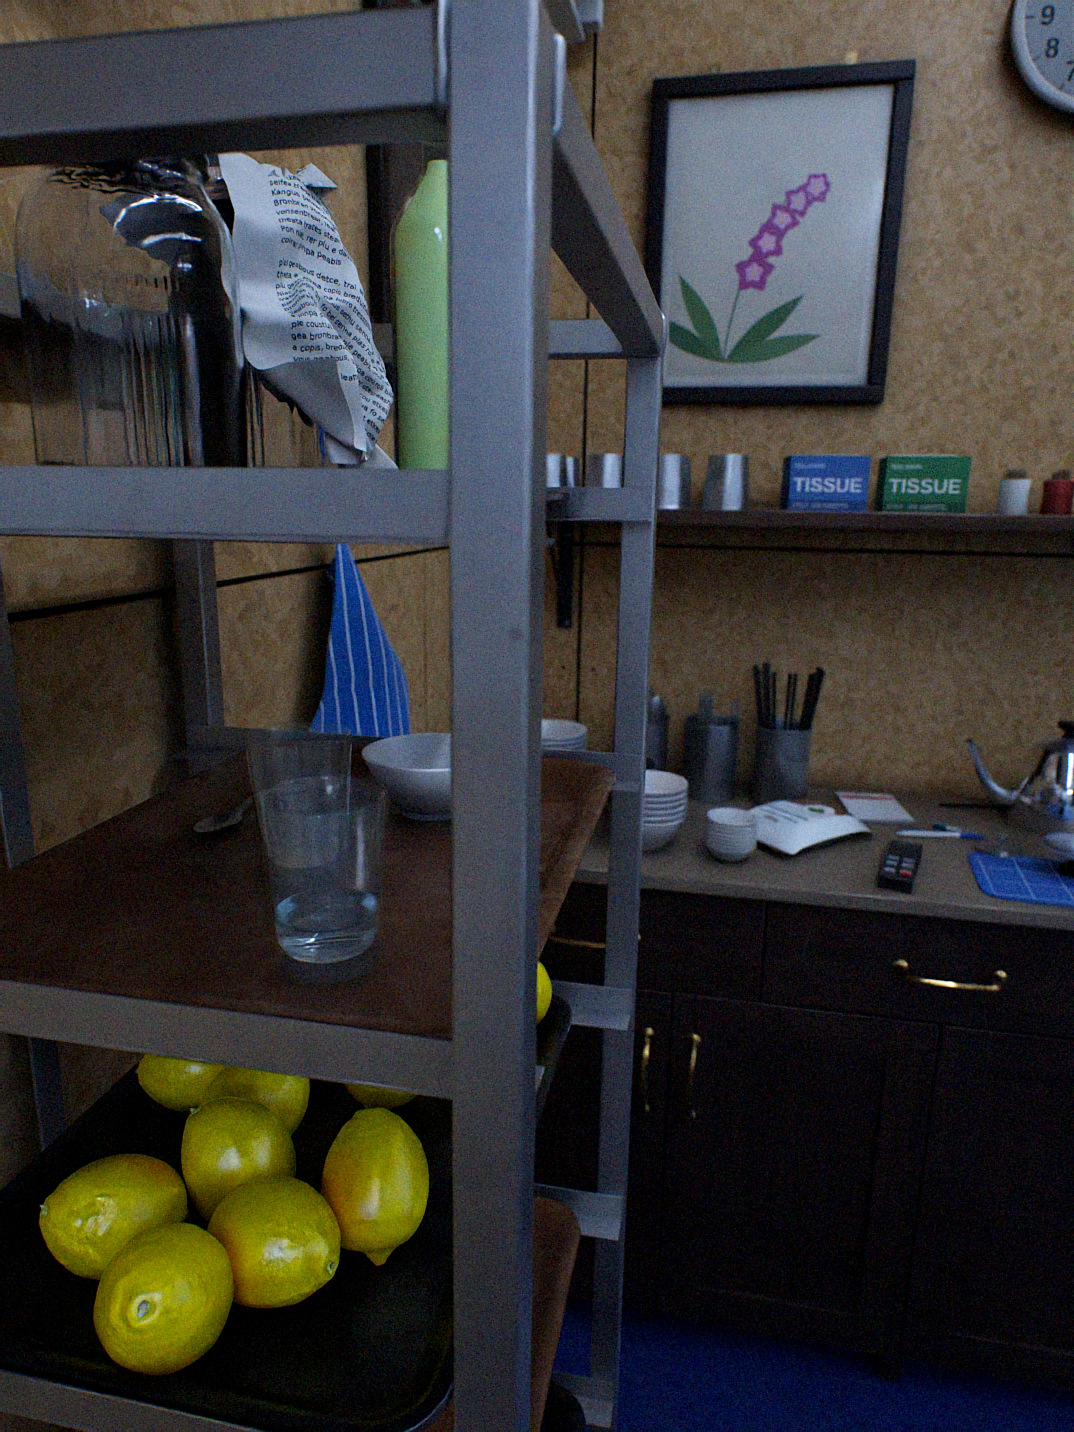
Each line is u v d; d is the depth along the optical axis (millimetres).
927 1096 1334
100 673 715
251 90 257
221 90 259
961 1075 1316
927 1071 1326
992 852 1414
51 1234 483
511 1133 315
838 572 1681
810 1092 1379
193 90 260
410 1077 349
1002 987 1276
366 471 300
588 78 1587
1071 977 1254
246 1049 361
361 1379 456
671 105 1561
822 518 1422
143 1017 368
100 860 548
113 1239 484
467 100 246
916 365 1581
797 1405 1449
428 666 1507
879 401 1586
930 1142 1349
